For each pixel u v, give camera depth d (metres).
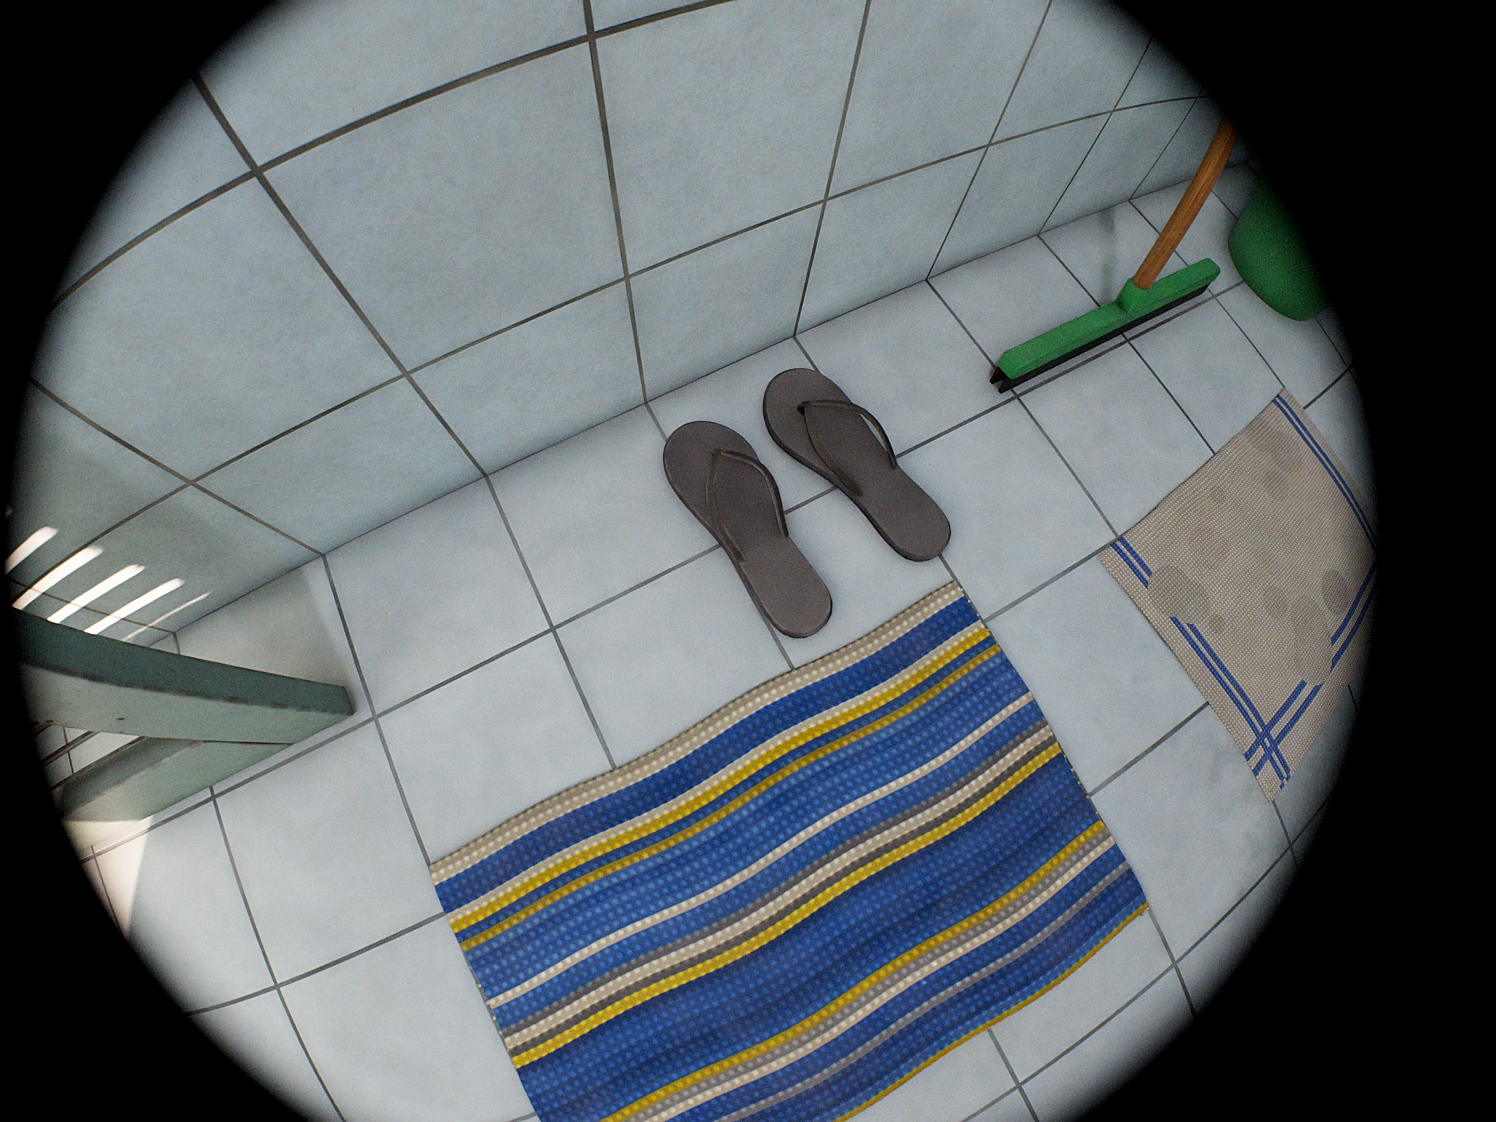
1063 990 0.497
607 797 0.554
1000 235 0.725
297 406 0.441
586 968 0.508
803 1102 0.470
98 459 0.373
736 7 0.328
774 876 0.532
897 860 0.534
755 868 0.534
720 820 0.548
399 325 0.426
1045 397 0.689
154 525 0.460
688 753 0.566
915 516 0.627
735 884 0.530
